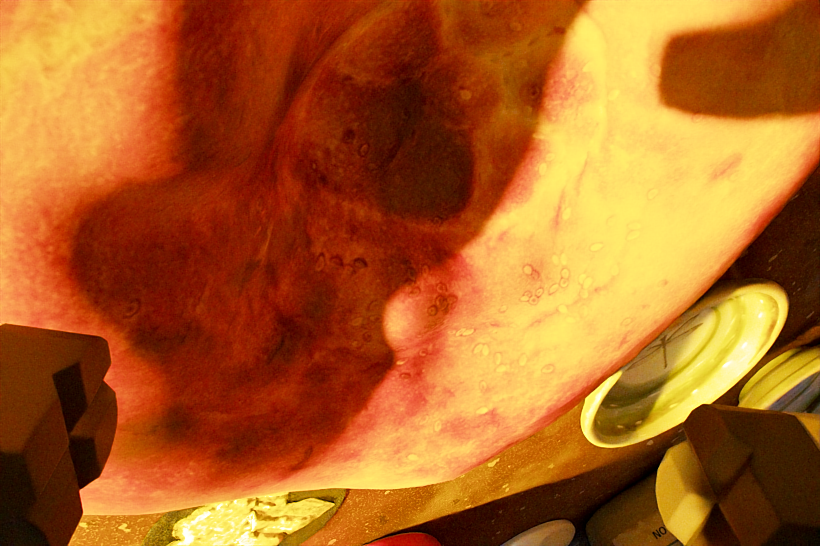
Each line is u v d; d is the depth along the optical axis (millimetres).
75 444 64
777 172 143
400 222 140
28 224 74
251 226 109
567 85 127
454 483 288
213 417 126
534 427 184
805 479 63
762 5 109
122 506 129
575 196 150
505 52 123
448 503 301
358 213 135
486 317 165
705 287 172
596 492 383
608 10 115
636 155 140
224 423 129
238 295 113
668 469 78
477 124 135
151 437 117
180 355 107
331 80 113
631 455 364
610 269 163
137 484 124
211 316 108
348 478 175
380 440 169
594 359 175
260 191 109
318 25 89
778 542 59
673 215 152
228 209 101
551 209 151
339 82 114
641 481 397
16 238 74
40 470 54
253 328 124
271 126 91
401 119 126
